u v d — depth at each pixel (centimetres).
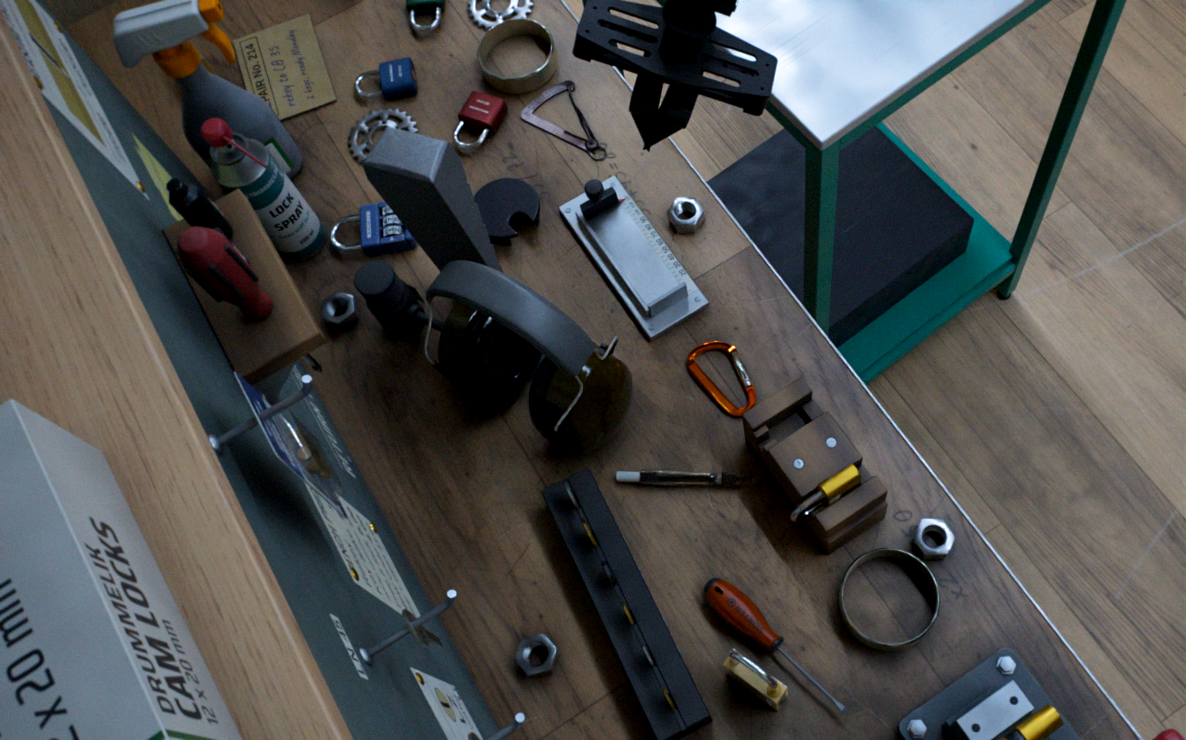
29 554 42.6
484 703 87.8
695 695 84.3
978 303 194.9
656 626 86.6
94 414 52.1
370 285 94.8
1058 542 177.1
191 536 49.4
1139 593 173.1
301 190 109.8
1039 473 181.9
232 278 68.6
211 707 44.7
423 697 69.3
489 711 87.8
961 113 211.2
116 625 41.3
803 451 88.5
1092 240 198.4
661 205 106.2
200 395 61.5
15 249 56.2
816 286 132.6
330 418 98.7
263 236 76.8
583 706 88.0
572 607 91.2
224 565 48.7
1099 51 134.5
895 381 190.1
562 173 108.5
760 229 175.0
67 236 56.3
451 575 93.0
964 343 192.1
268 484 64.1
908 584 90.1
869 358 175.8
